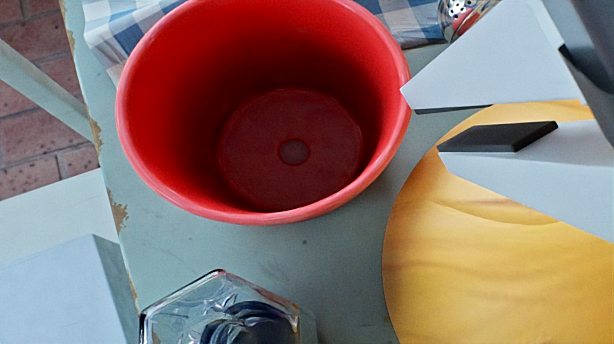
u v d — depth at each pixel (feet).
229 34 1.003
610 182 0.371
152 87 0.954
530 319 0.709
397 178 1.155
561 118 0.797
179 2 1.216
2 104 4.501
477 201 0.784
